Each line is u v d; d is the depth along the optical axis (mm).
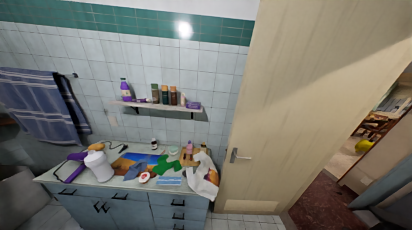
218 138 960
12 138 1021
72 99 807
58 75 697
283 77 542
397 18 446
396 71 579
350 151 2598
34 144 1057
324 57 506
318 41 478
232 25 616
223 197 997
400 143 1161
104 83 780
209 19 607
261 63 514
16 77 686
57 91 723
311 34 466
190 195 629
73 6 601
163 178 648
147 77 753
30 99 755
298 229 1067
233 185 920
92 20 625
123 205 700
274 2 421
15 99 750
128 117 895
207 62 701
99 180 596
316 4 425
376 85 565
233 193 971
